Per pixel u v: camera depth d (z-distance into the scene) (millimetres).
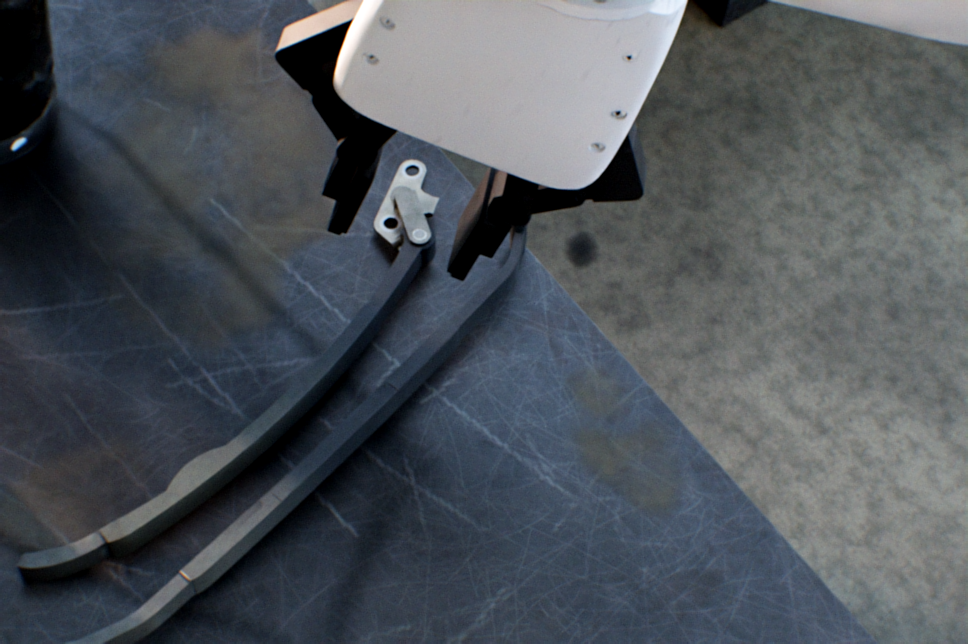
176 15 871
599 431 770
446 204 826
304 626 711
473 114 607
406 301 796
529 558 735
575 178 628
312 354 777
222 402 760
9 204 804
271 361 773
